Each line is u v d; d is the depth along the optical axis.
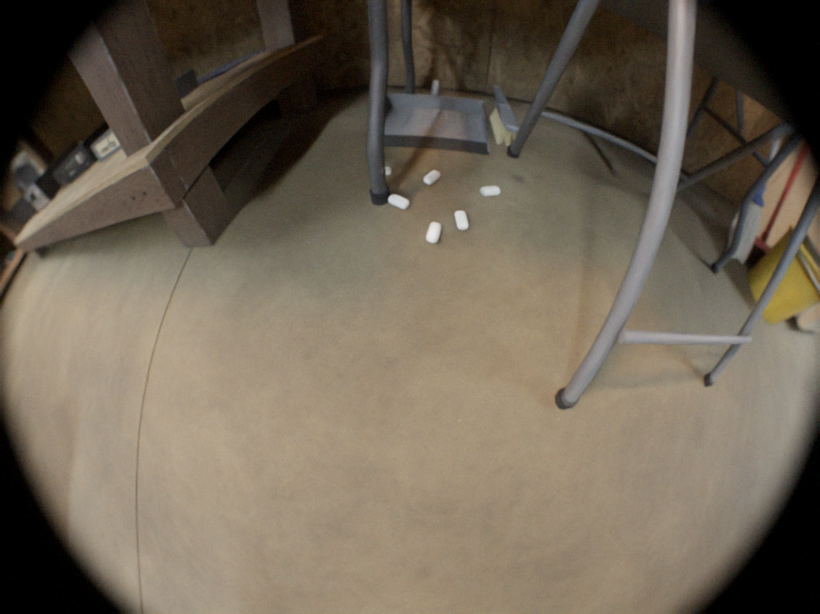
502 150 0.544
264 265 0.402
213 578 0.159
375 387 0.322
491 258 0.405
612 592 0.142
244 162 0.553
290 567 0.199
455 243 0.417
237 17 0.382
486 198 0.464
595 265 0.403
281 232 0.432
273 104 0.744
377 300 0.374
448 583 0.198
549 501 0.246
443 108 0.628
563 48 0.200
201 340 0.343
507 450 0.284
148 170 0.207
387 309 0.368
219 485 0.245
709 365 0.302
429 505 0.255
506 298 0.375
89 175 0.254
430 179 0.468
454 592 0.189
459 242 0.417
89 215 0.255
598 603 0.137
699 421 0.256
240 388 0.314
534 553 0.210
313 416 0.304
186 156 0.268
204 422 0.286
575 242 0.424
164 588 0.115
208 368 0.323
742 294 0.382
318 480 0.267
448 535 0.235
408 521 0.245
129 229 0.489
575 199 0.478
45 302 0.373
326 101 0.698
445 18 0.473
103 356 0.309
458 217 0.425
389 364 0.335
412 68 0.560
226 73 0.365
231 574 0.172
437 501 0.258
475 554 0.219
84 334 0.328
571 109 0.668
